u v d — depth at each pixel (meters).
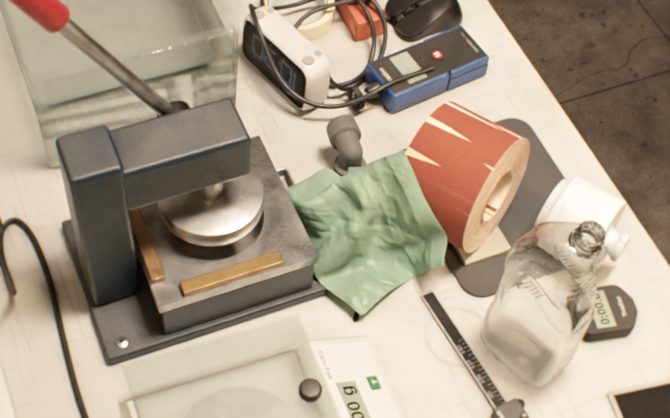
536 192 1.359
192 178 1.107
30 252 1.268
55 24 0.961
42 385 1.173
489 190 1.216
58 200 1.313
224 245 1.270
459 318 1.253
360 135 1.339
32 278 1.248
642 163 2.446
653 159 2.454
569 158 1.399
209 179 1.119
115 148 1.068
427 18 1.485
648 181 2.417
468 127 1.223
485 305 1.265
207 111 1.112
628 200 2.383
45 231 1.286
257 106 1.417
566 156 1.400
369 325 1.240
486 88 1.459
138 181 1.076
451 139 1.214
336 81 1.450
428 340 1.234
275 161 1.367
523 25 2.674
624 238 1.246
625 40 2.667
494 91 1.457
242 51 1.452
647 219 2.356
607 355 1.236
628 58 2.632
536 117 1.435
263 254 1.198
